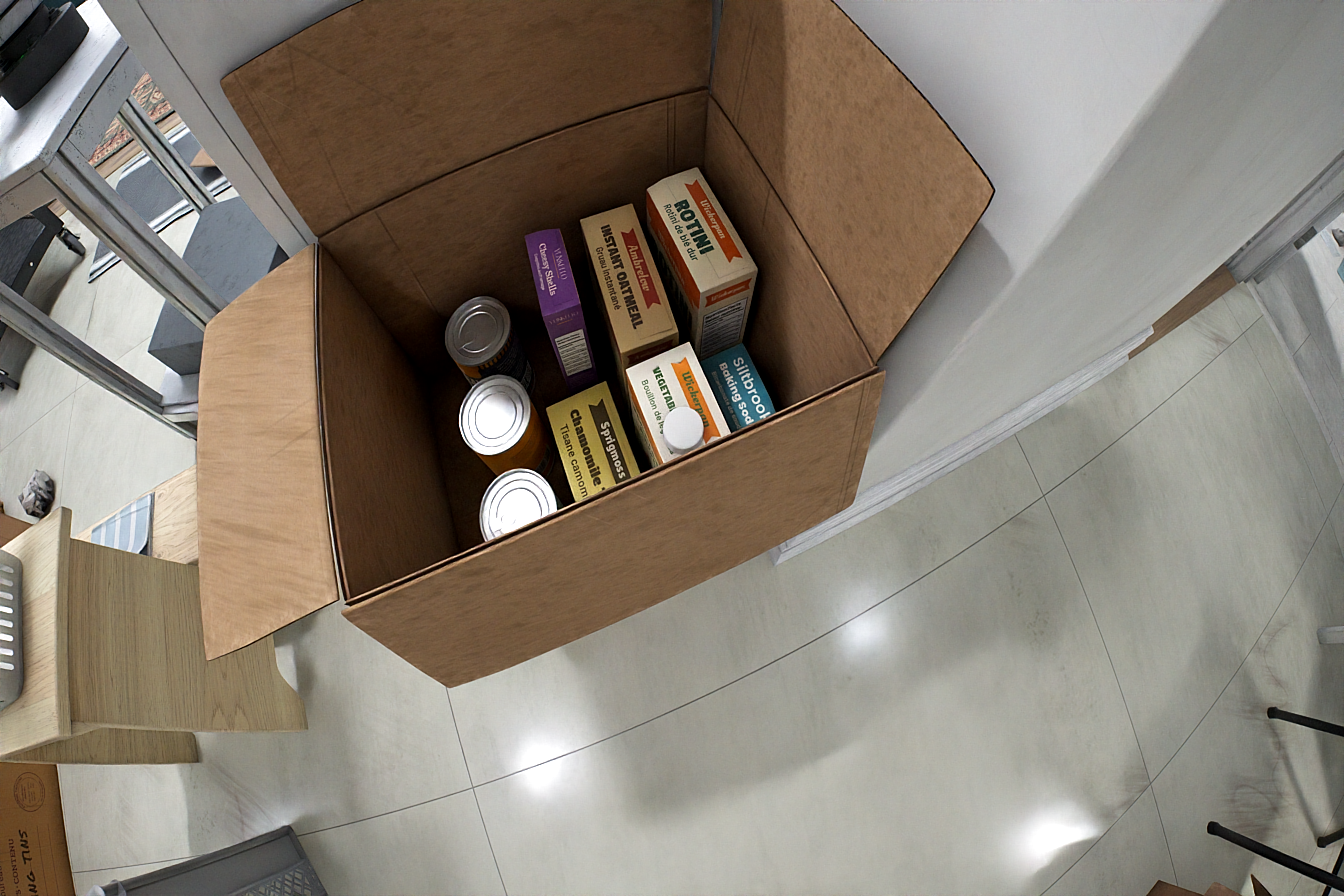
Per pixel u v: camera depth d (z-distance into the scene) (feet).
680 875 2.229
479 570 0.963
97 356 2.034
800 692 2.551
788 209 1.246
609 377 2.008
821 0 0.853
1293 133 0.725
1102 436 3.055
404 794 2.320
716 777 2.405
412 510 1.441
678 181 1.547
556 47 1.141
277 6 0.774
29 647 0.980
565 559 1.051
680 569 1.271
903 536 2.833
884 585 2.739
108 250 3.753
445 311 1.732
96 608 1.279
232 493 1.009
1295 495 2.867
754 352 1.849
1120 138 0.507
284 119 0.942
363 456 1.216
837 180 1.025
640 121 1.428
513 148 1.325
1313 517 2.786
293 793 2.263
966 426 2.184
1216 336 3.423
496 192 1.421
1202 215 0.981
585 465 1.611
